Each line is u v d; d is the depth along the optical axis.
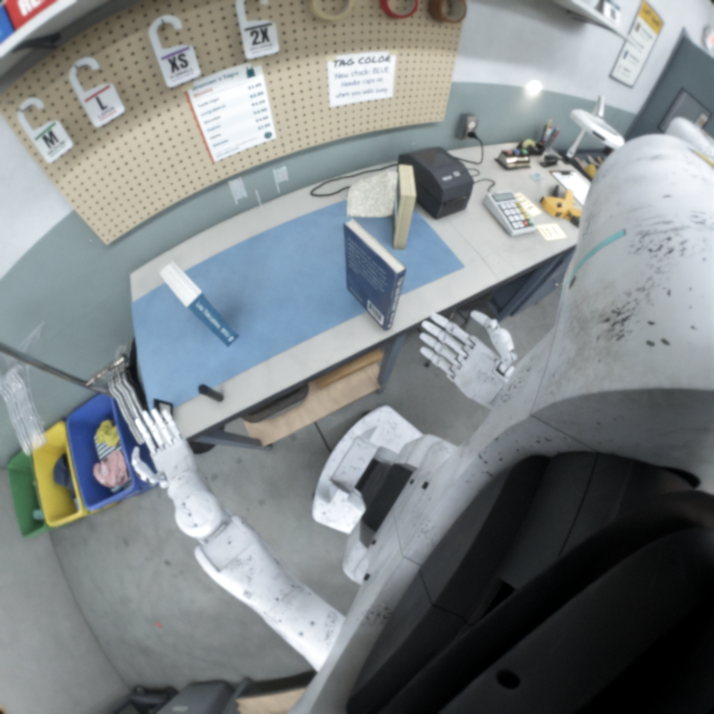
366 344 0.686
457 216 0.837
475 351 0.416
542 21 0.431
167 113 0.433
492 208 0.831
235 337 0.681
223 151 0.611
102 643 0.869
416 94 0.679
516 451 0.090
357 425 1.173
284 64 0.461
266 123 0.598
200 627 1.061
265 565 0.314
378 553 0.189
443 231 0.812
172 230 0.759
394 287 0.514
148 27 0.221
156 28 0.222
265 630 1.091
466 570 0.071
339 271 0.755
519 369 0.104
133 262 0.759
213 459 1.428
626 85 0.731
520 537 0.069
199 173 0.630
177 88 0.391
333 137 0.735
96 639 0.871
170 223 0.733
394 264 0.484
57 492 1.045
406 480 0.409
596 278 0.059
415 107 0.728
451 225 0.822
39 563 0.883
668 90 0.646
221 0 0.244
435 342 0.473
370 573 0.161
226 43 0.349
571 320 0.065
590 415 0.051
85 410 1.136
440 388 1.569
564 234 0.835
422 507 0.147
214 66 0.389
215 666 0.957
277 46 0.386
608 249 0.058
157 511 1.305
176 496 0.369
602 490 0.053
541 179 0.950
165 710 0.532
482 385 0.403
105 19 0.145
